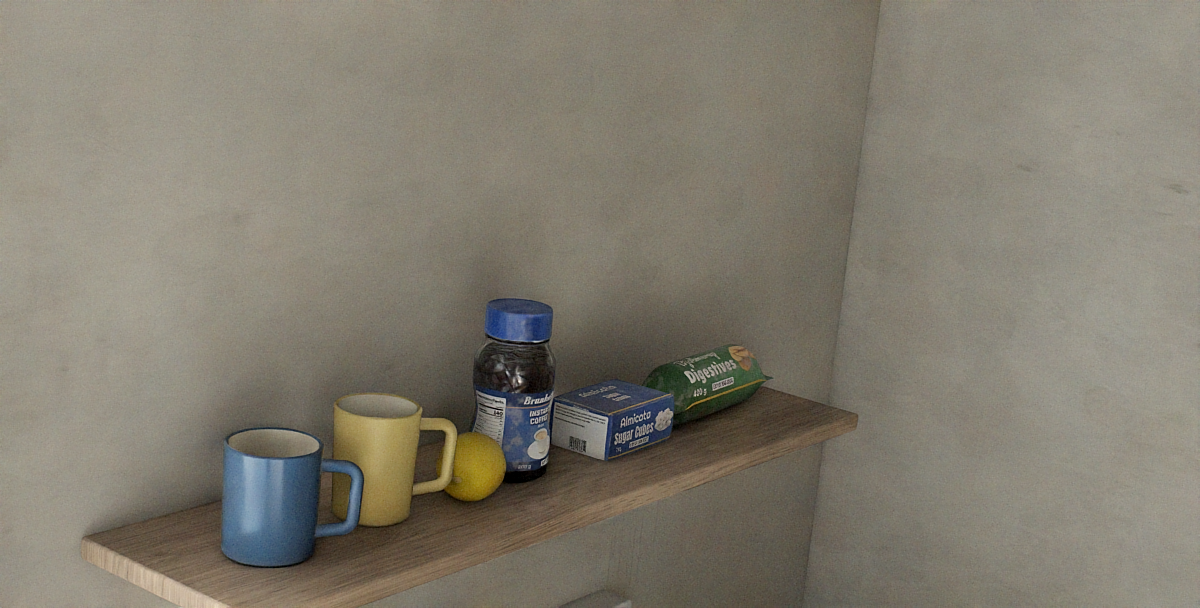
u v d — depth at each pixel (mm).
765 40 2148
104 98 1419
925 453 2388
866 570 2469
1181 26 2105
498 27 1767
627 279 2032
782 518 2440
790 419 2022
